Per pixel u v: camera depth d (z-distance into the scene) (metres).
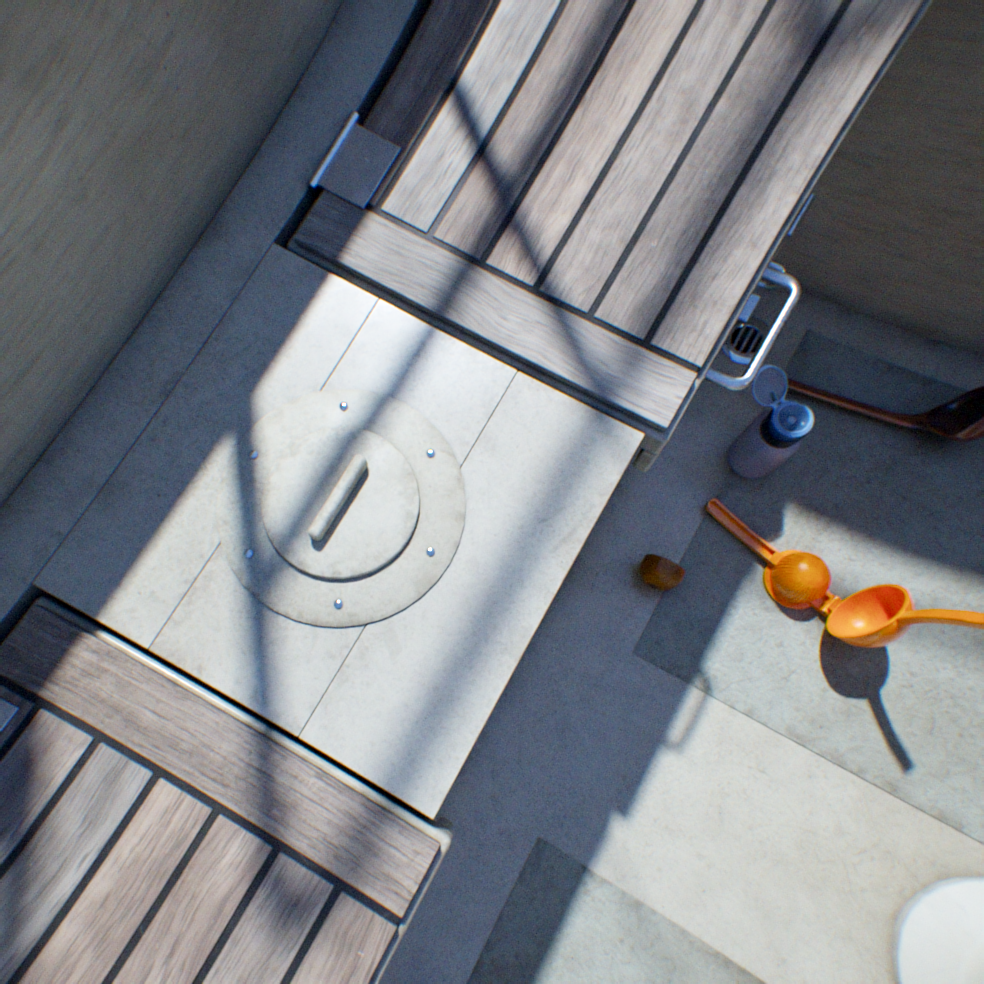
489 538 0.498
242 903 0.451
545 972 0.818
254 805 0.461
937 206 0.827
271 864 0.455
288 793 0.462
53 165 0.431
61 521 0.508
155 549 0.502
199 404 0.525
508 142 0.563
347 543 0.488
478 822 0.854
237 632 0.488
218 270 0.548
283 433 0.514
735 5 0.577
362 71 0.580
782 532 0.920
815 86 0.562
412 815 0.467
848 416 0.951
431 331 0.533
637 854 0.843
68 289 0.472
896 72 0.748
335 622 0.484
